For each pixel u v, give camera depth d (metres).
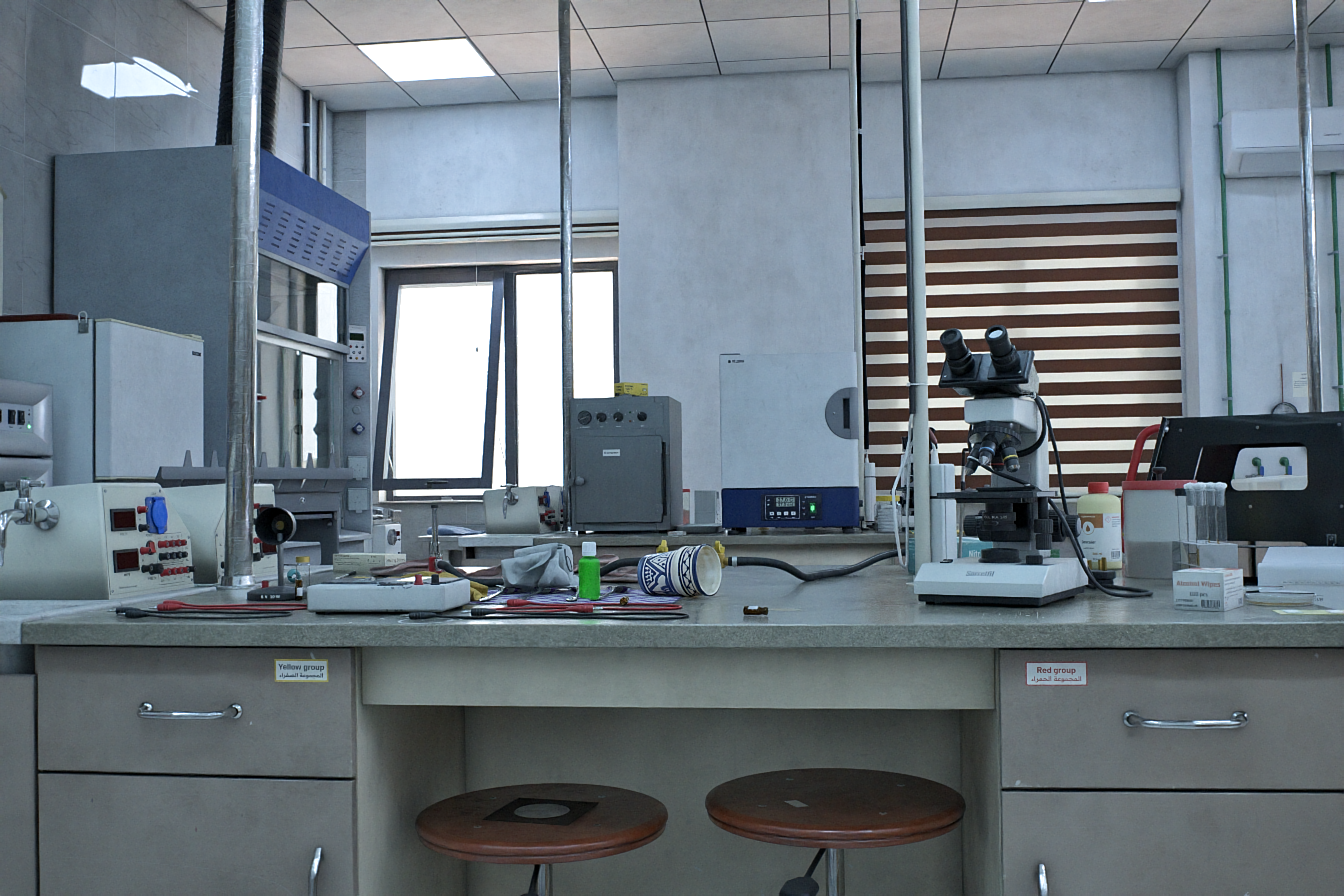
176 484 3.287
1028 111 7.067
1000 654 1.568
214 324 4.688
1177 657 1.541
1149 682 1.544
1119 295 6.912
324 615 1.759
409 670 1.697
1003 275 6.995
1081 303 6.937
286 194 4.964
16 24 4.591
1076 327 6.936
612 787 2.004
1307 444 2.972
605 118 7.369
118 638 1.682
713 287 6.999
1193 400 6.774
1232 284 6.653
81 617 1.763
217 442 4.673
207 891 1.688
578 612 1.755
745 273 6.979
